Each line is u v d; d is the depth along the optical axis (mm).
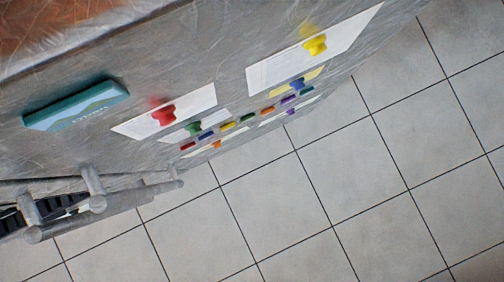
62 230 664
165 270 1993
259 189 2008
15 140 360
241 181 2009
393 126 2022
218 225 2000
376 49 869
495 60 2036
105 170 755
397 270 1993
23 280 1990
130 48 282
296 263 1993
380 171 2013
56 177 643
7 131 330
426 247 1998
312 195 2007
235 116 857
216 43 353
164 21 266
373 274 1992
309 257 1995
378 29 652
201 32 313
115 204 639
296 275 1991
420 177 2012
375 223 2002
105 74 307
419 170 2013
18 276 1990
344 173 2012
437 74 2033
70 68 270
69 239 1997
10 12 246
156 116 484
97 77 305
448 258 1995
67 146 461
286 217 2002
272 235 1999
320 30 481
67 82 290
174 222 2001
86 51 257
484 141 2019
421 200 2007
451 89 2030
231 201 2005
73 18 246
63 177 665
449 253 1996
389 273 1992
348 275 1991
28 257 1993
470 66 2036
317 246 1997
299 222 2001
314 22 435
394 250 1997
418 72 2033
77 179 716
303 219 2002
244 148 2016
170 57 335
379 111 2025
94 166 662
